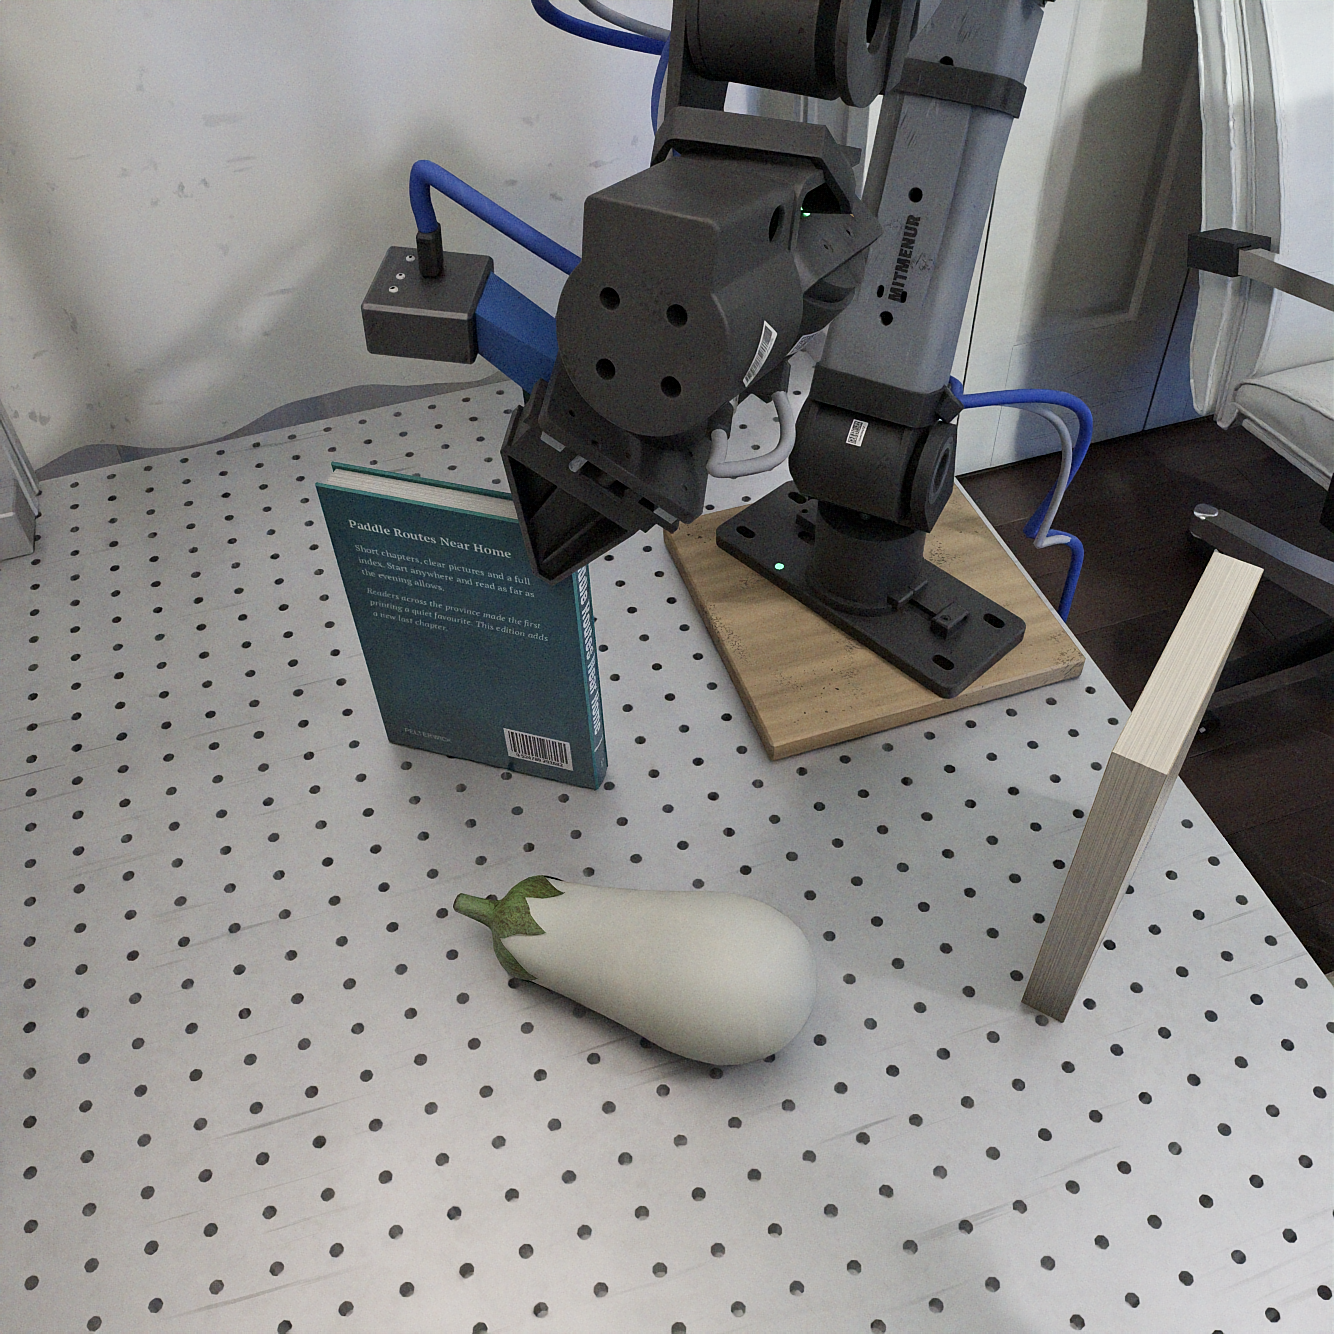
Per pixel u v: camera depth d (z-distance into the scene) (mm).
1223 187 1517
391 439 928
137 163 787
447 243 890
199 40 768
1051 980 591
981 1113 580
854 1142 572
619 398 405
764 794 705
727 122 413
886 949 638
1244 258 1434
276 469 908
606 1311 526
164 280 842
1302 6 1397
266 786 717
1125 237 1893
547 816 698
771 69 411
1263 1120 573
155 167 796
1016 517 2080
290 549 850
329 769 724
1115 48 1662
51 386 893
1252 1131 569
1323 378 1493
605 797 706
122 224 806
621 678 765
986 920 648
